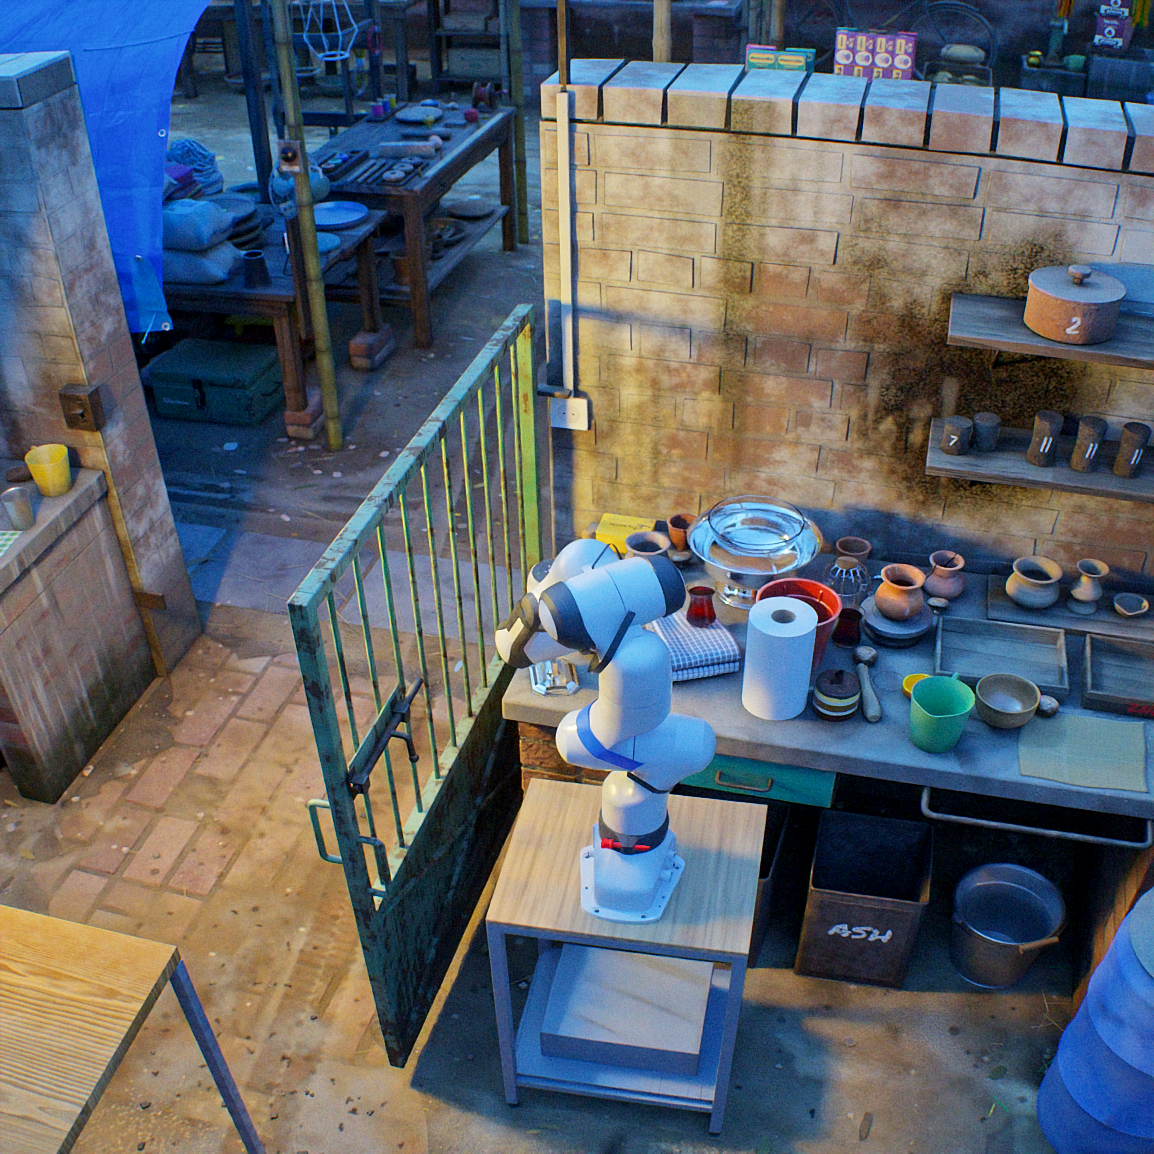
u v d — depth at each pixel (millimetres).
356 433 5129
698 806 2500
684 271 2663
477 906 3201
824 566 2950
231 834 3407
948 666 2644
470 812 2989
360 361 5545
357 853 2273
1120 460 2513
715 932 2250
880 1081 2764
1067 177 2328
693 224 2591
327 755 2109
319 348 4736
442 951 2950
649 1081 2625
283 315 4695
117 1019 1827
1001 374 2619
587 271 2719
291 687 3893
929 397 2697
